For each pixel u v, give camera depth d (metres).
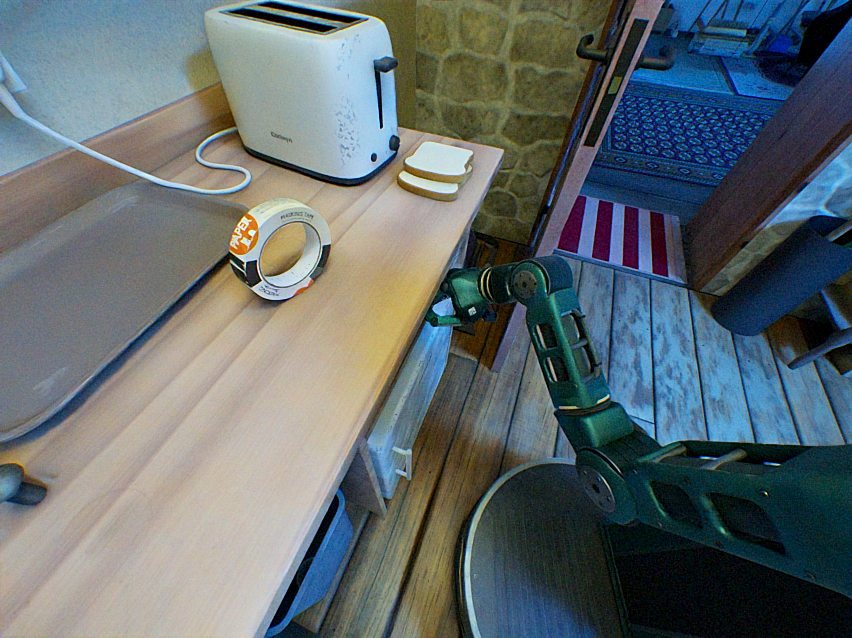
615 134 2.676
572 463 0.891
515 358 1.376
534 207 1.642
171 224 0.482
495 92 1.355
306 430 0.312
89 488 0.278
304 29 0.440
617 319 1.521
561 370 0.448
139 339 0.366
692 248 1.807
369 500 0.860
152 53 0.531
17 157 0.433
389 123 0.556
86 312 0.382
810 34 3.377
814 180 1.200
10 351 0.349
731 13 4.545
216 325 0.381
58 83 0.447
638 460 0.353
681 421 1.235
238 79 0.502
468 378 1.313
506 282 0.483
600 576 0.747
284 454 0.298
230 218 0.491
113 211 0.492
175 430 0.308
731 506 0.273
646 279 1.686
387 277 0.437
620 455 0.389
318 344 0.370
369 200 0.541
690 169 2.366
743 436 1.209
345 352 0.365
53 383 0.329
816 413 1.274
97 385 0.333
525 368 1.349
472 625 0.691
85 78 0.469
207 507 0.272
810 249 1.182
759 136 1.555
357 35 0.441
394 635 0.859
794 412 1.274
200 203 0.497
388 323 0.391
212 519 0.267
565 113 1.320
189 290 0.405
